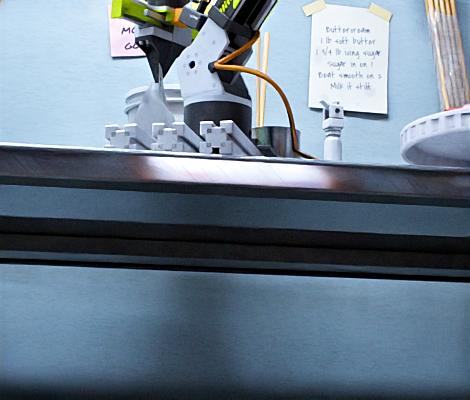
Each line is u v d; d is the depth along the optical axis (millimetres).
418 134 2014
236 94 1785
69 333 2293
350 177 1534
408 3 2512
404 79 2483
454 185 1553
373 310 2390
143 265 2244
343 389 2354
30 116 2352
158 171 1498
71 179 1533
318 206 1828
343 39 2474
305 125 2434
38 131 2350
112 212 1907
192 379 2313
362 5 2496
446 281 2324
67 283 2308
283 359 2346
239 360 2333
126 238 2142
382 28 2492
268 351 2344
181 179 1500
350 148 2440
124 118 2380
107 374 2291
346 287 2389
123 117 2380
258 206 1837
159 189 1582
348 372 2361
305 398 2340
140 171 1494
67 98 2369
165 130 1544
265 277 2368
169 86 2148
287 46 2456
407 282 2410
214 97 1752
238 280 2359
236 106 1757
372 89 2465
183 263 2211
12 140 2339
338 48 2470
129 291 2323
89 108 2373
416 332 2395
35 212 1919
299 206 1831
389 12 2500
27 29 2381
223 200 1798
